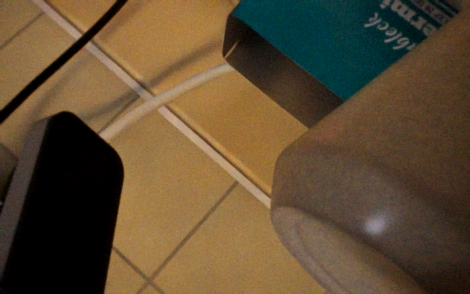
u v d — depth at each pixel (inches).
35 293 3.37
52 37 16.03
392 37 10.53
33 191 3.58
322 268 6.12
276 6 10.68
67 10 15.87
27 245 3.42
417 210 4.13
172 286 14.38
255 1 10.74
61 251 3.67
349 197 4.42
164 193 15.09
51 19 16.20
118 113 15.61
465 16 5.82
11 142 14.93
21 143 14.96
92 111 15.52
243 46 12.90
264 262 14.90
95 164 4.26
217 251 14.82
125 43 15.81
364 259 4.96
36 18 16.14
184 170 15.37
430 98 4.78
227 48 12.50
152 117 15.71
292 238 5.89
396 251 4.20
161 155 15.41
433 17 10.78
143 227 14.73
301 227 5.55
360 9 10.67
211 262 14.70
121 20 16.01
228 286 14.58
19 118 15.16
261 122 15.65
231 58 12.64
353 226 4.37
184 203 15.09
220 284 14.56
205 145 15.56
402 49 10.46
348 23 10.56
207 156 15.59
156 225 14.80
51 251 3.59
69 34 16.13
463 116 4.59
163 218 14.88
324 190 4.60
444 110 4.65
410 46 10.49
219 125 15.45
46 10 16.21
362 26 10.56
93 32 12.10
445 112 4.63
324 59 10.44
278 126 15.69
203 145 15.58
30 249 3.43
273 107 15.85
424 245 4.13
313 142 4.90
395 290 5.01
